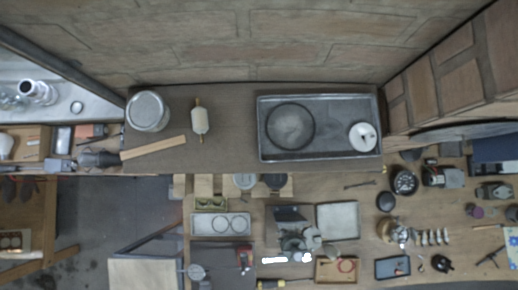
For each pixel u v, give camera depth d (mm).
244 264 692
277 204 887
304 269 859
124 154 443
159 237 1260
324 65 398
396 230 784
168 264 850
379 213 880
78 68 369
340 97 452
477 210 841
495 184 887
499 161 441
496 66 225
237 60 378
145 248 1734
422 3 232
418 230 871
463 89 266
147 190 1784
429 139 441
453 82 281
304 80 461
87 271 1711
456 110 279
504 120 328
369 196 888
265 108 452
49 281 1699
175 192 700
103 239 1740
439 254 855
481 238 864
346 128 447
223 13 260
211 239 873
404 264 853
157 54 346
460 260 855
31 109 621
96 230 1748
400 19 260
